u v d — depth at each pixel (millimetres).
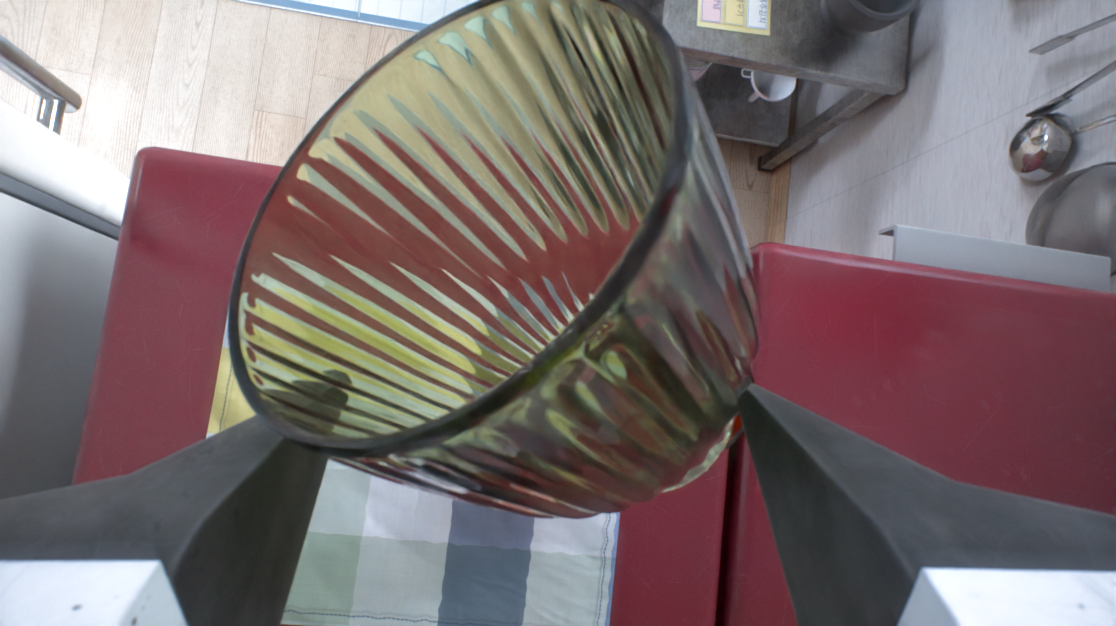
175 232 434
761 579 468
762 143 1467
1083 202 716
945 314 507
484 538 443
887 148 1158
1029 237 843
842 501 87
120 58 1384
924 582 69
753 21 1082
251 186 444
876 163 1184
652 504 462
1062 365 516
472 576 440
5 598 66
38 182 489
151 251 431
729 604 470
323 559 428
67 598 66
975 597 66
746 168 1558
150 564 70
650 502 462
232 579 86
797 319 490
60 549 75
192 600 76
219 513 82
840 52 1101
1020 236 857
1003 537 77
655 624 454
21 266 478
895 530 77
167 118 1386
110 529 77
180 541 76
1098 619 64
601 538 454
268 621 97
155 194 435
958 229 965
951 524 79
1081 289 530
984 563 73
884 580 77
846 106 1215
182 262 433
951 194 989
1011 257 543
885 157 1160
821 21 1102
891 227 538
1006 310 514
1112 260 733
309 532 428
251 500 91
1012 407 507
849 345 493
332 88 1440
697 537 464
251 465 93
